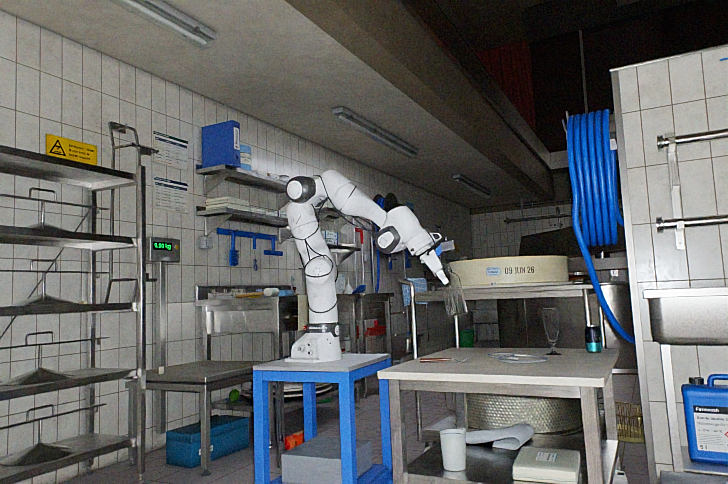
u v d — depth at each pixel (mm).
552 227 9229
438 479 1827
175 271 3622
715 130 2196
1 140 2717
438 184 7597
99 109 3219
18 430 2676
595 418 1584
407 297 2854
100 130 3212
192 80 3707
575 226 2400
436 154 5947
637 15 8489
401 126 4903
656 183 2366
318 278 2002
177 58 3369
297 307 3668
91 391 2982
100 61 3254
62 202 2709
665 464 2282
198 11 2840
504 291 2541
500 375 1687
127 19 2895
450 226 8842
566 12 8955
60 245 2888
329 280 2032
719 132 2184
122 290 3251
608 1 8673
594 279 2406
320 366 1888
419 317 7340
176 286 3619
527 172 7216
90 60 3196
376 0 3273
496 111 5886
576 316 5686
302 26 3035
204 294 3806
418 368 1908
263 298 3489
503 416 2538
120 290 3239
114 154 3183
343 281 5360
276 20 2959
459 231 9250
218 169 3767
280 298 3450
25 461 2409
